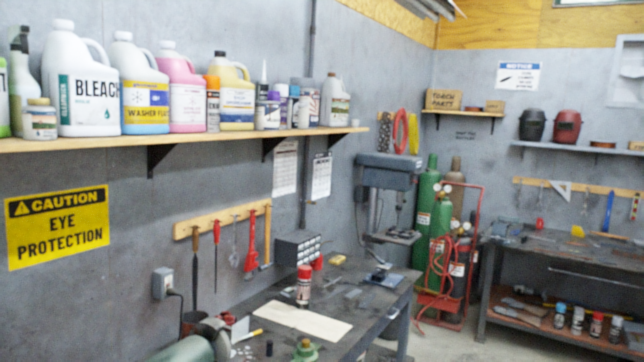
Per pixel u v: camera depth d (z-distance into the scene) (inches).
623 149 140.00
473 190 169.88
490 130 164.11
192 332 57.63
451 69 168.37
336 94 95.07
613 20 141.47
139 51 50.08
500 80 159.96
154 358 49.52
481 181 167.99
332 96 94.83
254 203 81.72
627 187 145.13
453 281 147.98
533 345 140.79
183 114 56.32
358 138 120.46
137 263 61.13
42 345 50.91
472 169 169.09
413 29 147.47
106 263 56.83
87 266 54.50
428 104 165.01
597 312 126.97
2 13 42.89
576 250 129.84
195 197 69.20
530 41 153.93
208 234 72.99
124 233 58.60
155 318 65.38
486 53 161.50
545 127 154.91
